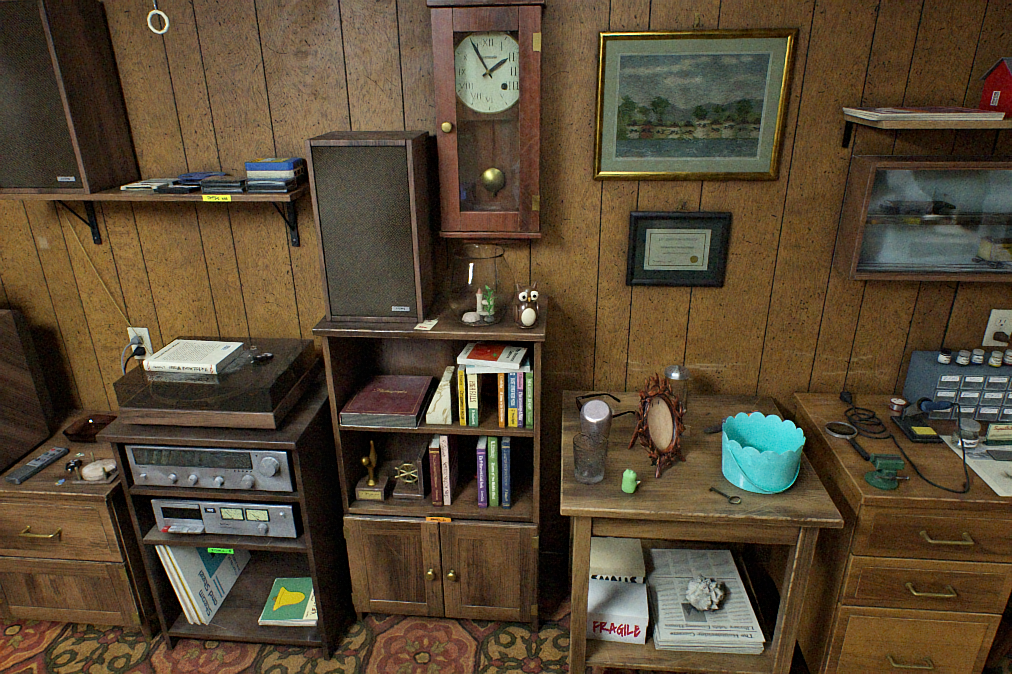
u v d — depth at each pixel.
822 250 1.895
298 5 1.773
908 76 1.708
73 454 2.033
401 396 1.984
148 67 1.871
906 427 1.829
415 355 2.118
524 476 2.161
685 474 1.672
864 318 1.960
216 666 2.052
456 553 2.033
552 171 1.879
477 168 1.882
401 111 1.854
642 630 1.825
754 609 1.955
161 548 2.001
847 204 1.810
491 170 1.863
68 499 1.857
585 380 2.120
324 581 2.002
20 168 1.772
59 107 1.700
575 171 1.874
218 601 2.172
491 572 2.052
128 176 1.932
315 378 2.027
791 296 1.955
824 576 1.812
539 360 1.783
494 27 1.633
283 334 2.155
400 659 2.067
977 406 1.857
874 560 1.650
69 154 1.745
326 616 2.027
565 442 1.818
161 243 2.072
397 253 1.734
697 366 2.067
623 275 1.977
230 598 2.207
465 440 2.222
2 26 1.636
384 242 1.725
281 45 1.816
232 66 1.849
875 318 1.957
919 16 1.653
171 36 1.833
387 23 1.771
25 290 2.180
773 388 2.072
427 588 2.097
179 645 2.128
